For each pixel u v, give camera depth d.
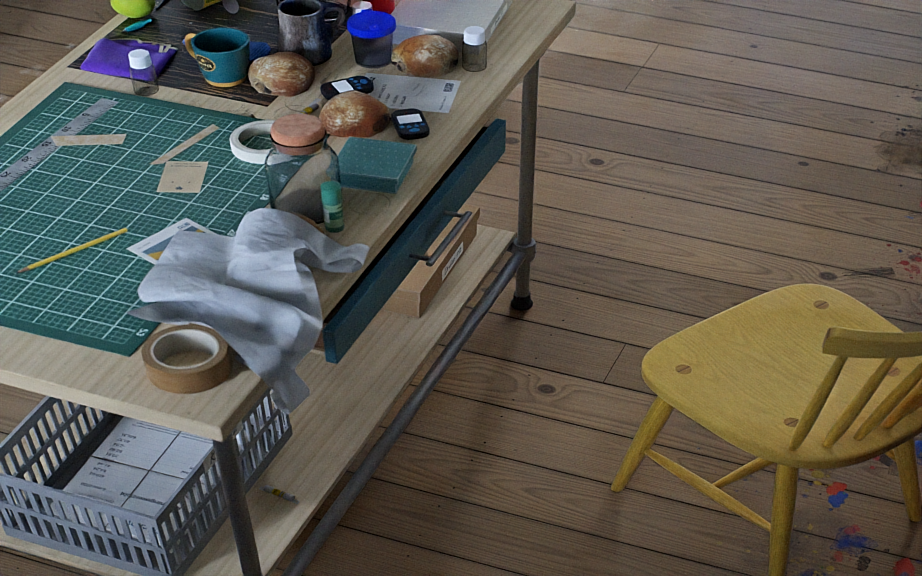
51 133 2.456
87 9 4.324
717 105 3.947
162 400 2.001
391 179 2.307
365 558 2.826
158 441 2.713
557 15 2.733
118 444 2.707
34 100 2.533
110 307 2.136
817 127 3.872
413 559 2.824
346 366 2.914
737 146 3.810
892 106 3.944
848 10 4.310
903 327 3.302
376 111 2.428
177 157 2.405
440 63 2.553
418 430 3.074
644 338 3.278
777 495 2.597
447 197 2.495
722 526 2.882
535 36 2.679
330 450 2.749
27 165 2.388
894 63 4.100
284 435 2.743
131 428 2.737
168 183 2.352
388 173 2.314
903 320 3.319
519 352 3.246
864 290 3.395
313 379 2.888
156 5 2.762
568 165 3.751
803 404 2.559
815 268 3.453
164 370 1.980
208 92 2.546
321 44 2.583
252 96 2.537
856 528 2.876
